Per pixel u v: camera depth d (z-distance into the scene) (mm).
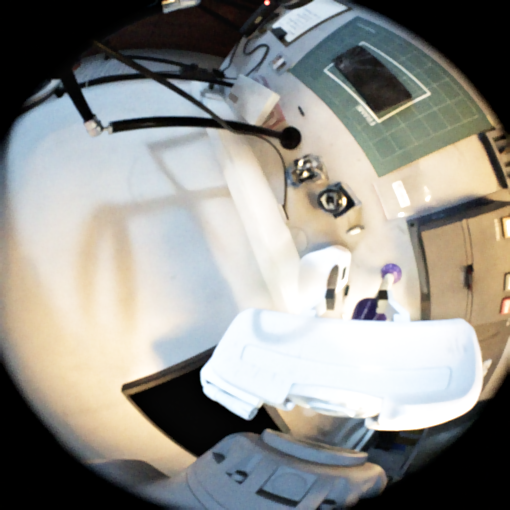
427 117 91
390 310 106
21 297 93
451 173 104
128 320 239
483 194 67
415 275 196
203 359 195
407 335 69
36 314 114
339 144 233
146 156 309
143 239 287
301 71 193
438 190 132
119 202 266
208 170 396
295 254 396
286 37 142
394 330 77
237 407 76
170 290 298
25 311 94
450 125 67
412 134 127
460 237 87
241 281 385
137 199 290
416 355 55
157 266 293
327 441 416
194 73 213
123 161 275
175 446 176
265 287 416
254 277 405
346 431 506
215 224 379
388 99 118
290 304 362
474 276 69
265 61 230
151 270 285
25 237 116
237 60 282
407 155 150
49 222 163
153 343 253
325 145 254
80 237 210
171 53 395
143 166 303
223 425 170
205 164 395
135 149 294
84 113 65
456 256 95
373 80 113
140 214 290
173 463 139
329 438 427
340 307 345
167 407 143
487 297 56
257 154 399
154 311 271
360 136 195
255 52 226
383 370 61
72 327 166
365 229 256
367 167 213
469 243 78
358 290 298
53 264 165
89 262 216
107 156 251
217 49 539
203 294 332
